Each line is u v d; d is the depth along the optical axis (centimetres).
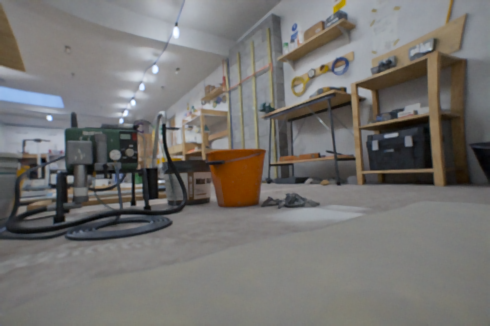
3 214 105.4
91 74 510.1
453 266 40.3
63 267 48.3
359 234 59.2
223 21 389.5
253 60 378.0
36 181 504.5
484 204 98.0
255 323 26.5
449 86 195.9
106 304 32.4
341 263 42.0
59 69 488.0
